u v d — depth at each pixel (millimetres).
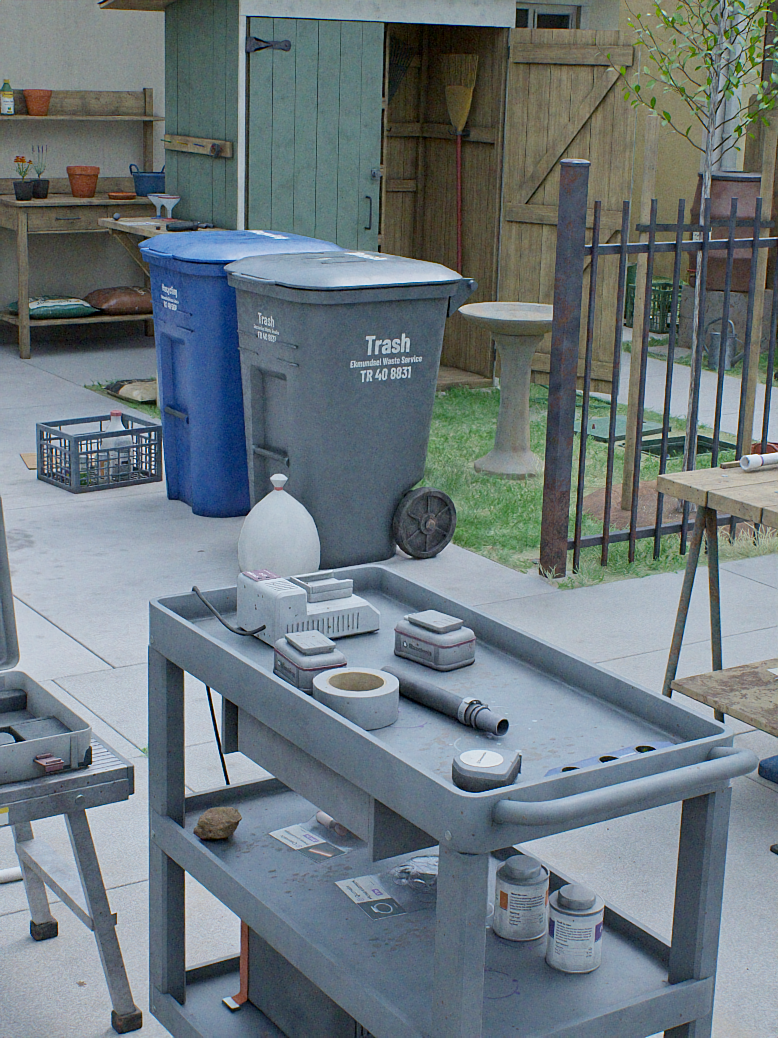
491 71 8965
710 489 3916
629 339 11006
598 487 7204
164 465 7289
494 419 8488
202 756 4293
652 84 6285
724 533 6460
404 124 9437
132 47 10151
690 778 2094
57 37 9895
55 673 4831
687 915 2327
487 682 2543
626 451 6590
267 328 5777
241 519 6483
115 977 3050
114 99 10097
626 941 2484
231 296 6230
